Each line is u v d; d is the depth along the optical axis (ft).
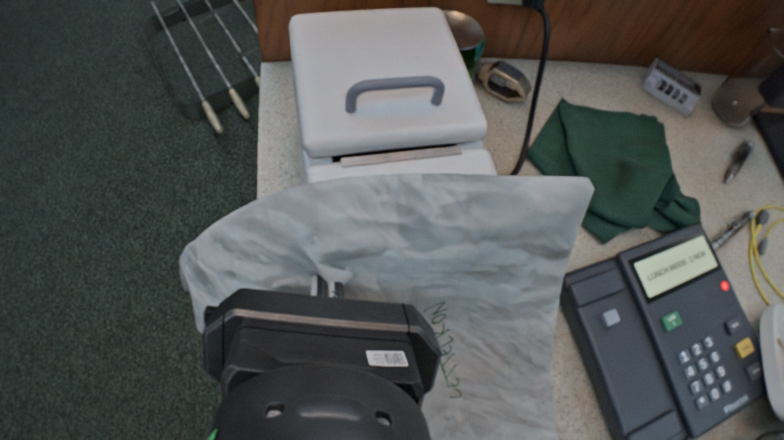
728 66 2.026
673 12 1.683
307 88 1.019
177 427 3.220
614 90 1.891
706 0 1.619
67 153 4.232
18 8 5.212
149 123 4.487
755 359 1.230
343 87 1.030
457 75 1.081
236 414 0.454
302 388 0.466
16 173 4.062
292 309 0.711
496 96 1.786
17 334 3.348
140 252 3.850
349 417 0.430
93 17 5.189
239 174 4.309
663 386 1.207
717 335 1.261
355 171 0.977
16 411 3.059
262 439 0.400
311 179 0.965
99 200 4.034
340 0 1.544
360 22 1.138
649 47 1.883
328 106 1.001
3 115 4.375
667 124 1.840
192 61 4.924
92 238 3.853
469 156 1.023
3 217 3.826
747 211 1.627
